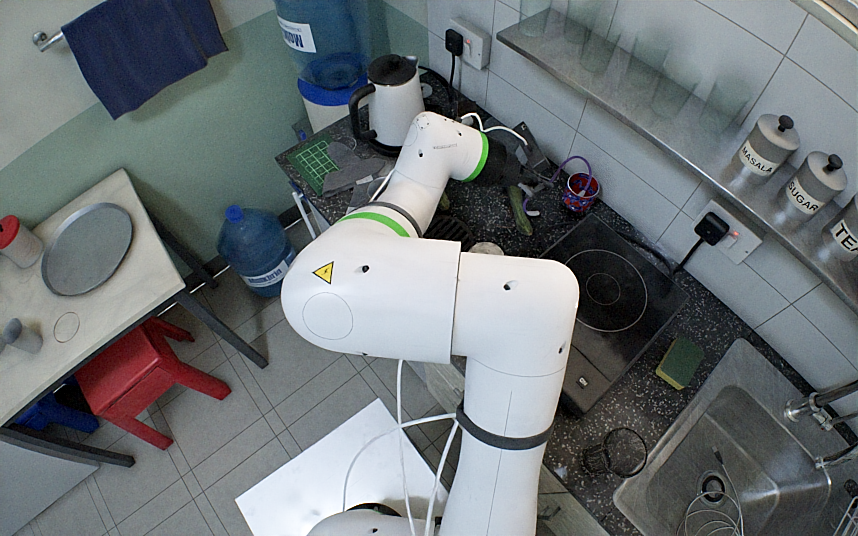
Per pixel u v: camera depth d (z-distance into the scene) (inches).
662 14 26.45
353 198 42.86
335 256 15.87
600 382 31.35
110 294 42.37
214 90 53.68
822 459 21.84
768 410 31.87
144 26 39.18
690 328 35.79
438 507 30.12
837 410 31.11
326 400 66.31
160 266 43.99
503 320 15.41
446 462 61.71
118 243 45.39
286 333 71.79
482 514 18.23
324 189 42.64
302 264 16.06
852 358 27.70
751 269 32.43
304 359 69.57
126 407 51.49
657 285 35.05
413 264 15.65
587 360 32.20
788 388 32.63
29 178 43.00
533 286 15.59
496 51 41.64
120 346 52.16
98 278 43.20
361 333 15.66
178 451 62.09
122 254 44.67
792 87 22.25
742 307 35.30
